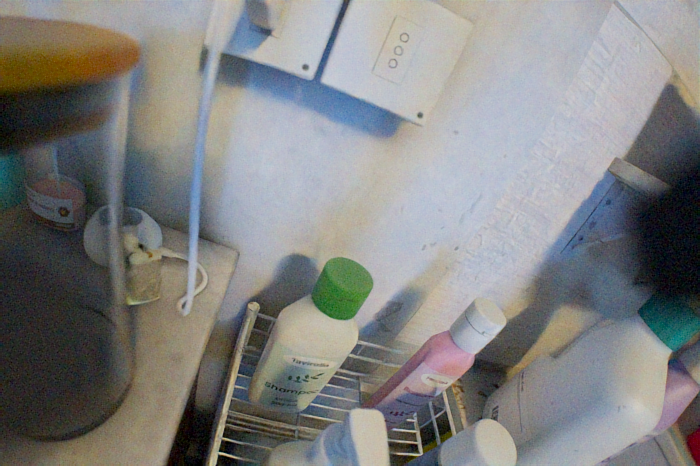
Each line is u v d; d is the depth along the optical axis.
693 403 0.439
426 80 0.187
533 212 0.286
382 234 0.310
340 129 0.251
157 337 0.202
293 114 0.245
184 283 0.252
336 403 0.519
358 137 0.254
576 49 0.190
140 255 0.193
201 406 0.563
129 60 0.069
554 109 0.223
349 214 0.299
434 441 0.568
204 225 0.312
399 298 0.362
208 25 0.171
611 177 0.253
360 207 0.294
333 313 0.219
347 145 0.259
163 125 0.252
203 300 0.246
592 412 0.201
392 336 0.403
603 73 0.197
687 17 0.161
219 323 0.402
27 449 0.110
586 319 0.380
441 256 0.323
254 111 0.245
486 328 0.224
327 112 0.243
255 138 0.258
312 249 0.324
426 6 0.159
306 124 0.250
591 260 0.318
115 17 0.195
